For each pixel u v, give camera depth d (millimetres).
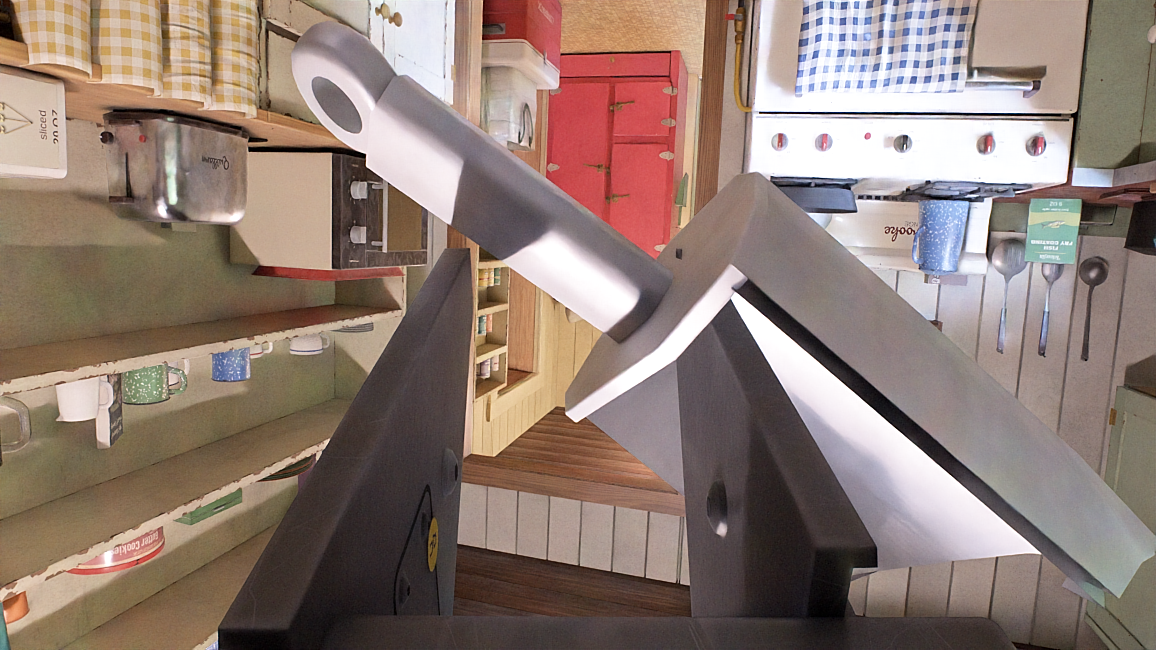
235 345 1499
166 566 1665
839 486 55
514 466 2720
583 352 5082
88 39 924
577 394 123
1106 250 2080
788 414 65
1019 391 2185
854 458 142
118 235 1477
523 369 4650
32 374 1074
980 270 2071
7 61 867
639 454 139
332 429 1957
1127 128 1518
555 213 102
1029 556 2224
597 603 2397
